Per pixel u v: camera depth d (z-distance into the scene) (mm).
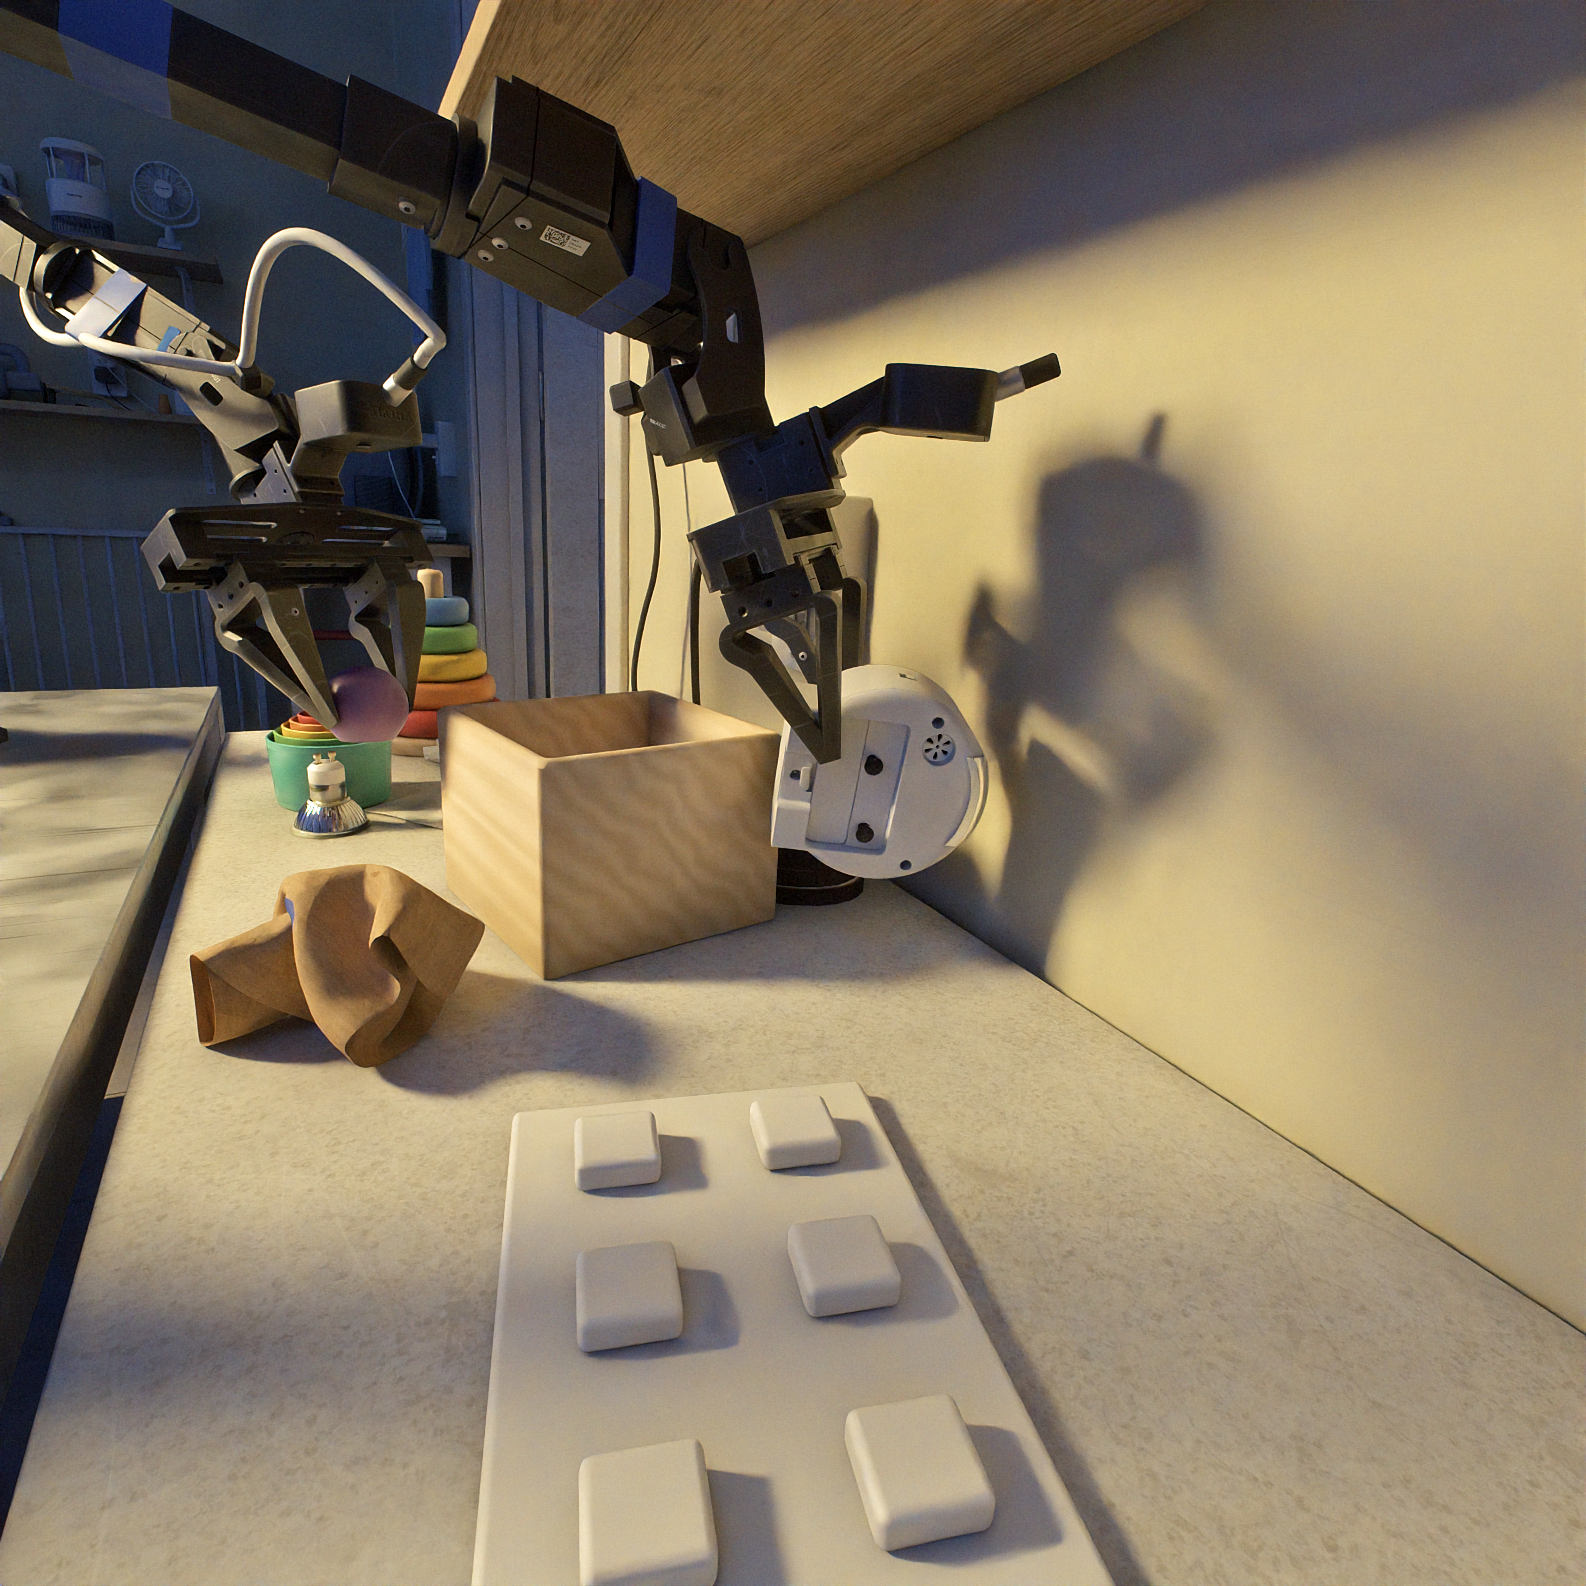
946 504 535
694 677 663
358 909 377
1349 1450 239
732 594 390
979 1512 203
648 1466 205
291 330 2480
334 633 2431
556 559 1919
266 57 300
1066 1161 342
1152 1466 232
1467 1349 271
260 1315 260
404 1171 319
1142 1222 314
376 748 679
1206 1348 266
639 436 993
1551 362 275
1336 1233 314
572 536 1921
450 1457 224
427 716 822
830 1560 199
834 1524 206
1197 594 390
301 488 497
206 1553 201
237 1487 215
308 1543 204
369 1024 378
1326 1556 213
